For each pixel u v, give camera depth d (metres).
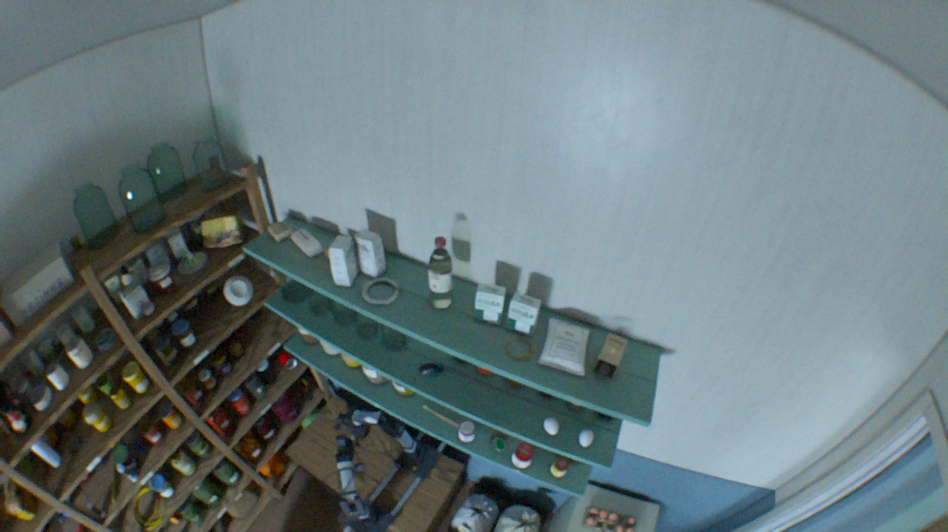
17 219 0.560
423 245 1.168
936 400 0.392
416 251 1.198
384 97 0.925
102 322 0.924
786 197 0.598
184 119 1.200
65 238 0.794
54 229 0.736
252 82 1.115
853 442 0.713
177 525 1.241
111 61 0.760
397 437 1.648
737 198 0.661
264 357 1.619
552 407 1.132
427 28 0.762
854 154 0.462
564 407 1.132
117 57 0.778
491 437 1.332
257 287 1.603
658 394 1.067
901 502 0.568
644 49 0.596
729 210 0.684
